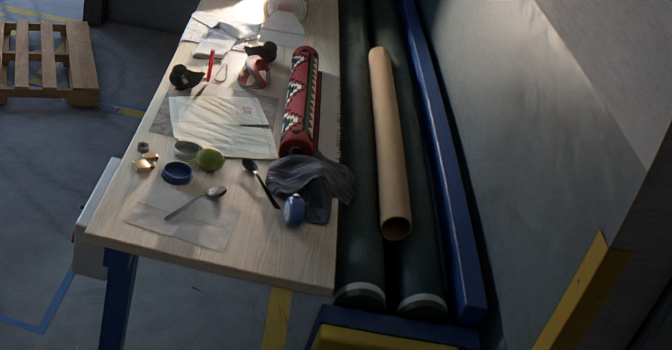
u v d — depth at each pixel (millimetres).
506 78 1604
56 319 2259
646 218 857
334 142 1903
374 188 1716
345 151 1913
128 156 1813
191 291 2406
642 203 852
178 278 2468
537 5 1463
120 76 3876
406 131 1968
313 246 1502
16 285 2398
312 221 1580
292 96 1991
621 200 895
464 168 1804
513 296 1222
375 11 2901
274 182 1690
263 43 2484
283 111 2055
